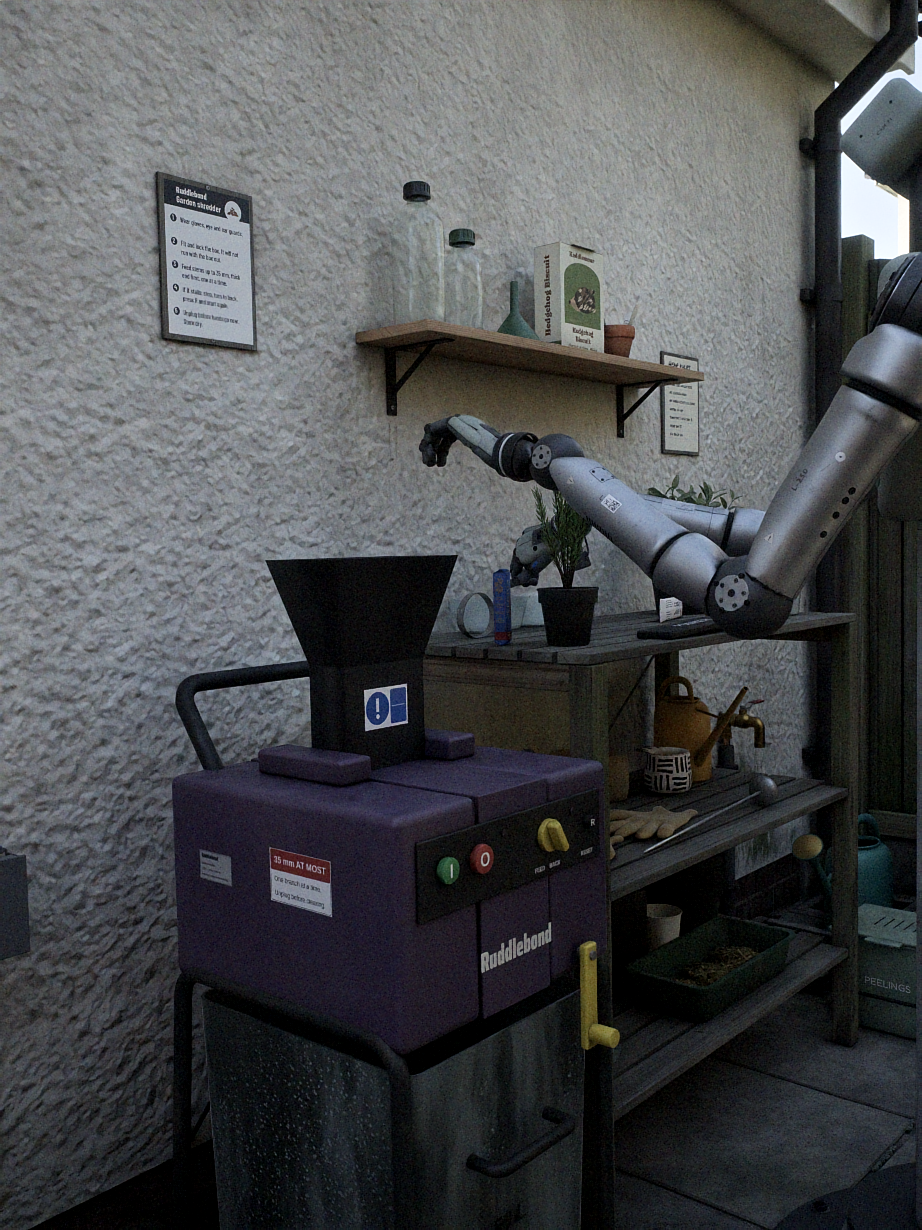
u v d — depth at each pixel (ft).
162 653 5.300
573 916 4.594
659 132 8.421
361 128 6.170
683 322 8.740
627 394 8.180
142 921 5.252
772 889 10.196
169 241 5.252
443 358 6.705
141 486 5.196
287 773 4.519
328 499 6.052
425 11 6.523
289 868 4.187
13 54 4.695
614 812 6.662
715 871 7.481
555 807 4.463
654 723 7.875
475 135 6.874
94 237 4.990
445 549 6.756
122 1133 5.198
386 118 6.309
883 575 10.659
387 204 6.330
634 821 6.476
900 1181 5.128
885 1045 7.552
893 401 3.910
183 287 5.315
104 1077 5.122
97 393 5.018
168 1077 5.378
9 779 4.754
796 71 10.090
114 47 5.042
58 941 4.938
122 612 5.137
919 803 4.694
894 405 3.905
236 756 5.635
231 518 5.579
